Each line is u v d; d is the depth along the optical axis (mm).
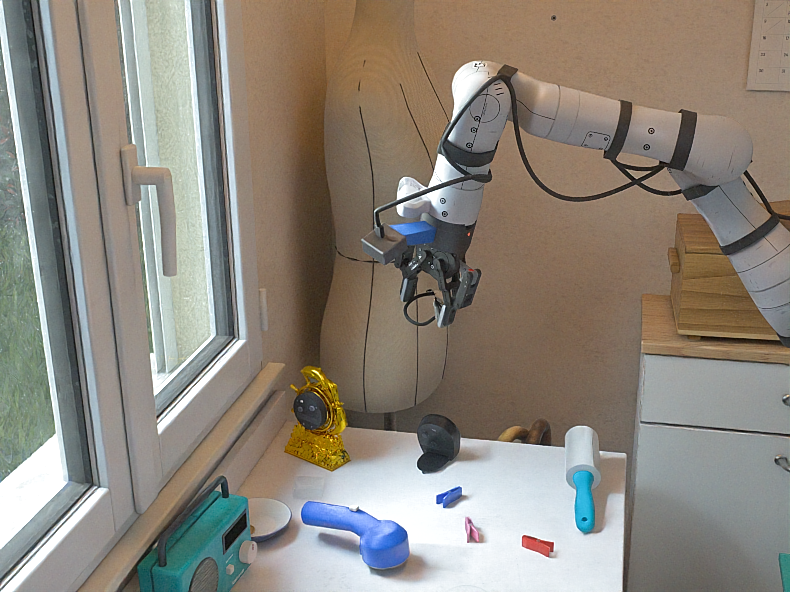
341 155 1709
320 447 1708
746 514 1867
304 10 1876
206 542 1310
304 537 1511
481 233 2079
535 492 1620
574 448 1637
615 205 2000
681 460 1859
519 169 2017
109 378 1201
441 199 1360
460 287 1407
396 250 1322
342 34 2003
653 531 1921
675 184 1961
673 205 1975
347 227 1782
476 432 2236
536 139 1990
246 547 1397
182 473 1450
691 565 1927
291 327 1924
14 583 1046
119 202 1169
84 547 1169
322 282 2106
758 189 1418
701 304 1769
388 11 1712
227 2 1474
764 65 1848
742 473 1842
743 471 1840
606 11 1882
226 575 1369
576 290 2076
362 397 1831
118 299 1185
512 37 1934
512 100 1290
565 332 2112
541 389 2167
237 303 1629
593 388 2140
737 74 1869
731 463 1840
